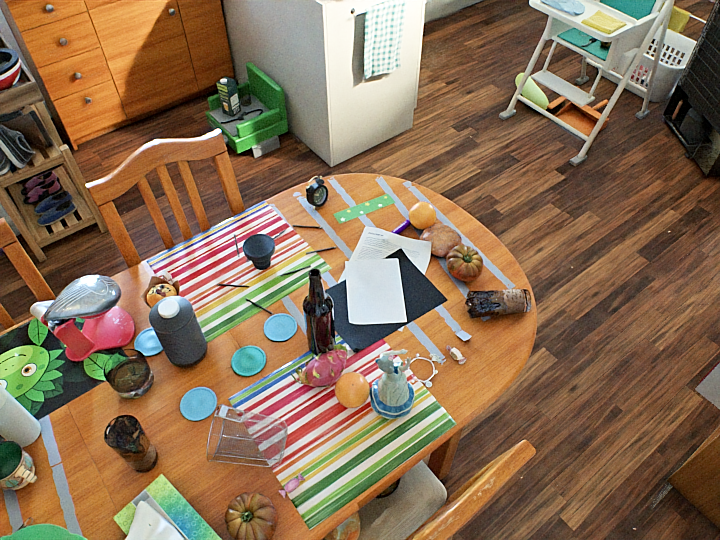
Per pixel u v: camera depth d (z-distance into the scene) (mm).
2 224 1343
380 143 3086
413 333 1420
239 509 1088
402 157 3011
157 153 1483
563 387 2146
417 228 1620
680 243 2616
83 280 1320
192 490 1173
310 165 2970
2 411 1123
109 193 1458
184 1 2902
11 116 2429
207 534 1068
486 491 920
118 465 1206
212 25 3082
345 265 1554
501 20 3971
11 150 2196
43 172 2741
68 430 1256
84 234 2660
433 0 3776
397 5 2468
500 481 946
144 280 1530
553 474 1935
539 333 2302
